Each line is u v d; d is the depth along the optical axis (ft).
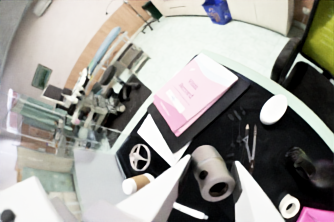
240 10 2.920
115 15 6.764
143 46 7.458
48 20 3.633
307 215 0.297
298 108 0.624
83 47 7.188
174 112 1.235
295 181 0.505
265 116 0.710
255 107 0.855
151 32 7.656
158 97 1.425
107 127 6.875
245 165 0.796
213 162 0.218
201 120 1.090
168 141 1.231
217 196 0.187
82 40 6.727
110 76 4.815
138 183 1.001
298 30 1.889
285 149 0.630
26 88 5.401
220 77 1.041
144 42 7.626
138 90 5.993
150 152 1.359
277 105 0.678
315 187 0.361
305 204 0.372
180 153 1.145
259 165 0.730
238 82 0.964
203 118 1.084
